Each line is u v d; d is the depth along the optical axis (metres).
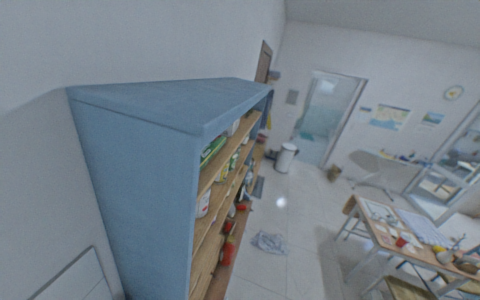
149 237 0.399
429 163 3.004
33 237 0.309
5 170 0.251
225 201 0.943
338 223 2.607
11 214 0.271
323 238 2.309
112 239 0.460
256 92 0.630
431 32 2.327
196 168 0.281
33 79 0.252
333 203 3.016
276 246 2.059
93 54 0.316
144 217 0.370
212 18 0.677
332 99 5.848
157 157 0.283
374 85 3.054
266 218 2.438
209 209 0.589
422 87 2.880
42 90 0.264
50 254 0.346
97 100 0.269
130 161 0.307
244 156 0.973
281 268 1.856
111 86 0.328
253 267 1.813
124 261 0.497
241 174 1.201
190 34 0.573
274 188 3.091
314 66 3.184
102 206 0.402
